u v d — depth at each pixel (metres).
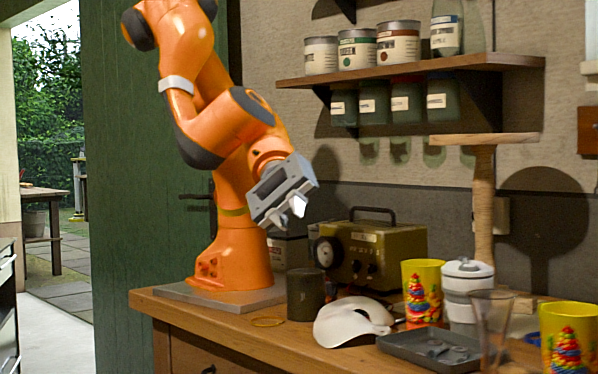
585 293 1.458
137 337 2.871
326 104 1.890
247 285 1.568
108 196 2.997
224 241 1.588
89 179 3.239
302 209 1.165
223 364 1.438
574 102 1.450
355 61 1.752
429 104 1.561
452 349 1.141
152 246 2.718
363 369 1.071
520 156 1.560
